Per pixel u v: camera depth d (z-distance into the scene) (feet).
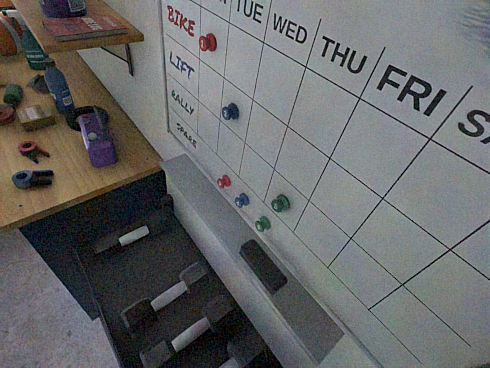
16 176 2.705
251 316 2.931
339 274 1.468
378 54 0.904
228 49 1.500
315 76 1.127
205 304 2.682
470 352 1.040
